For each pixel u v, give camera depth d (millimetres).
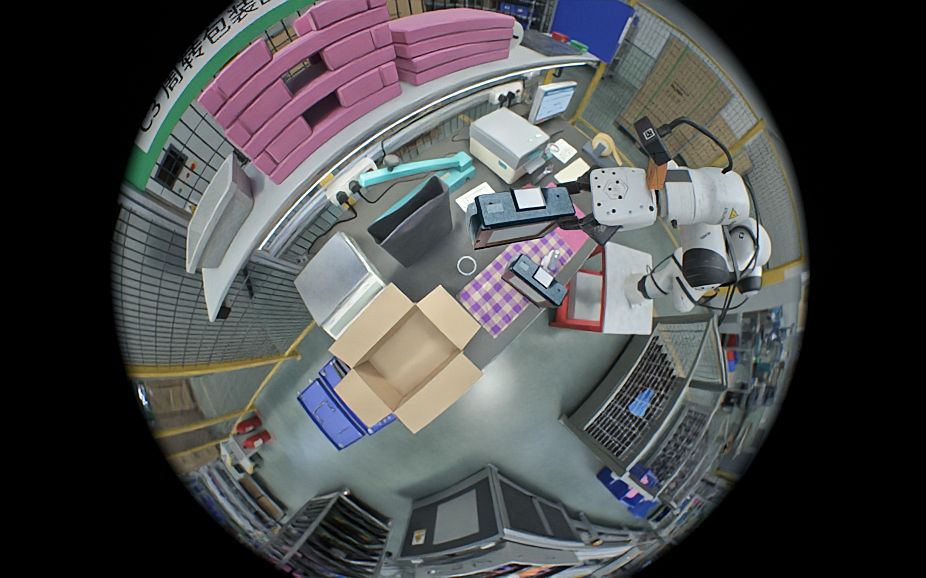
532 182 712
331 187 516
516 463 1158
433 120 593
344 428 1201
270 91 102
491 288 654
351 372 480
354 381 468
